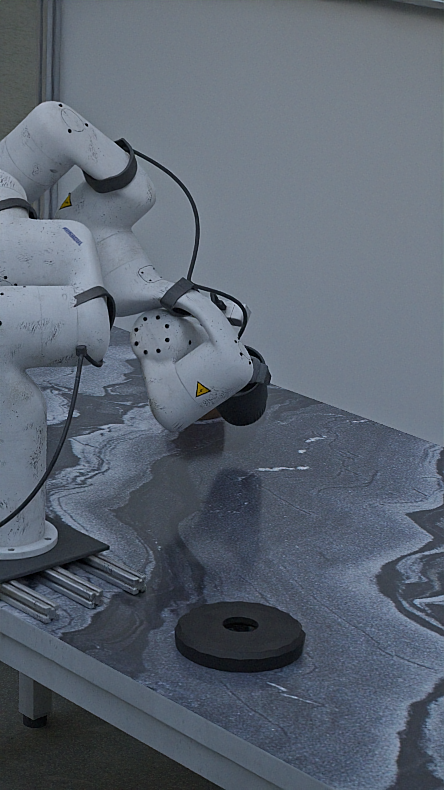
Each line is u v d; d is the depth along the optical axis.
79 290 2.379
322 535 2.598
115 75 3.313
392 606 2.400
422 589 2.451
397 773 2.021
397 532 2.619
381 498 2.730
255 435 2.946
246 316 2.631
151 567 2.478
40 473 2.424
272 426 2.987
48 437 2.900
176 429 2.591
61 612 2.344
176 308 2.633
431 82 2.826
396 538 2.600
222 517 2.641
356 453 2.893
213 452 2.871
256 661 2.214
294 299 3.105
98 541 2.479
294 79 3.018
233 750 2.089
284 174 3.071
